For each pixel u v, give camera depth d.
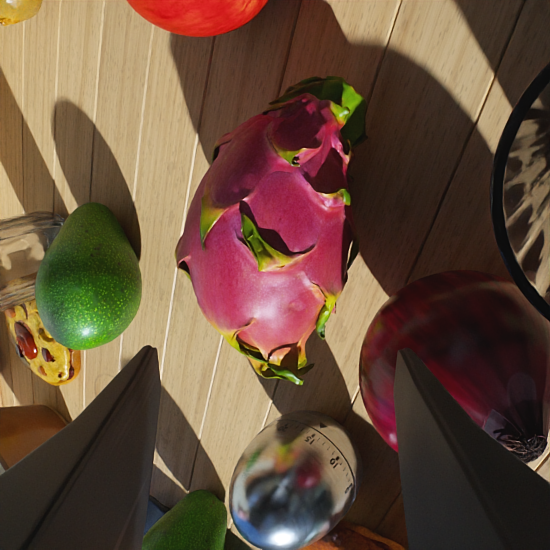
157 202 0.299
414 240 0.212
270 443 0.234
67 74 0.313
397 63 0.192
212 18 0.184
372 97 0.202
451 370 0.145
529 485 0.064
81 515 0.067
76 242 0.281
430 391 0.087
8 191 0.407
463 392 0.143
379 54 0.195
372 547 0.240
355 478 0.237
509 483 0.064
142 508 0.094
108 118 0.302
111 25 0.276
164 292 0.323
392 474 0.260
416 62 0.187
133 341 0.363
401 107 0.197
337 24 0.200
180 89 0.261
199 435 0.353
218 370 0.316
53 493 0.062
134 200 0.313
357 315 0.241
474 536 0.063
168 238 0.304
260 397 0.301
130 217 0.319
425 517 0.083
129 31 0.269
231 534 0.372
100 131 0.310
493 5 0.165
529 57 0.164
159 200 0.298
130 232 0.325
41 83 0.333
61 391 0.468
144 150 0.292
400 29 0.187
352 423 0.265
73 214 0.303
